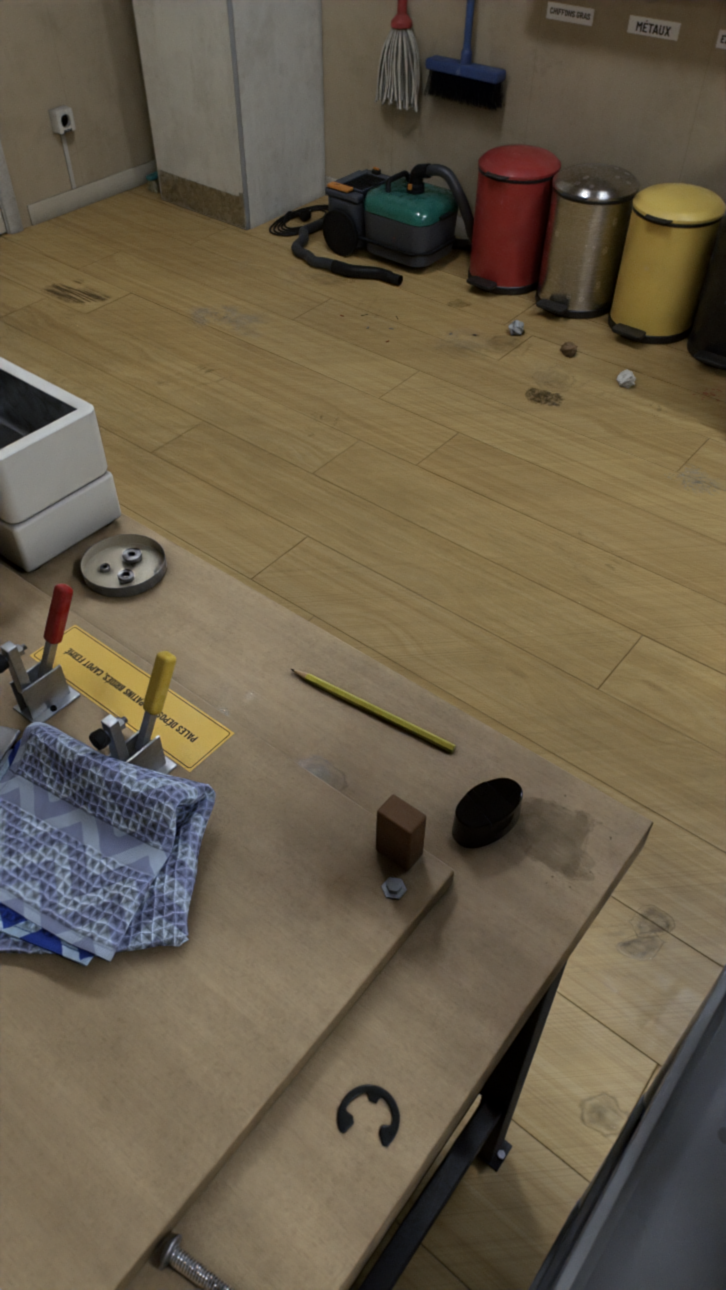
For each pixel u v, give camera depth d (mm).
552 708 1770
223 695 799
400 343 2772
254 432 2435
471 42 2904
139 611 873
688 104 2614
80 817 658
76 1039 577
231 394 2567
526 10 2749
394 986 619
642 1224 473
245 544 2112
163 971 608
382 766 746
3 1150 534
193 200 3432
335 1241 519
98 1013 589
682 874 1521
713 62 2521
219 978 604
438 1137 555
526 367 2675
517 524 2165
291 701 795
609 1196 462
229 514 2190
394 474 2304
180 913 615
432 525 2162
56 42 3146
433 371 2657
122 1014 588
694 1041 514
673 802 1620
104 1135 539
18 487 841
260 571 2047
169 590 893
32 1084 559
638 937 1444
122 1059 569
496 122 2995
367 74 3192
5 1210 514
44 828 658
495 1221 1178
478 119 3028
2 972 607
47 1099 553
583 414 2498
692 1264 461
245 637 849
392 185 3057
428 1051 590
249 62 3024
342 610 1960
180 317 2885
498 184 2774
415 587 2011
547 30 2743
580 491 2255
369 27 3093
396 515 2189
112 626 859
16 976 606
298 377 2633
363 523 2167
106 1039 577
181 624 861
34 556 893
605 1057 1317
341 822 688
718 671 1839
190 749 735
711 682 1819
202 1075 562
